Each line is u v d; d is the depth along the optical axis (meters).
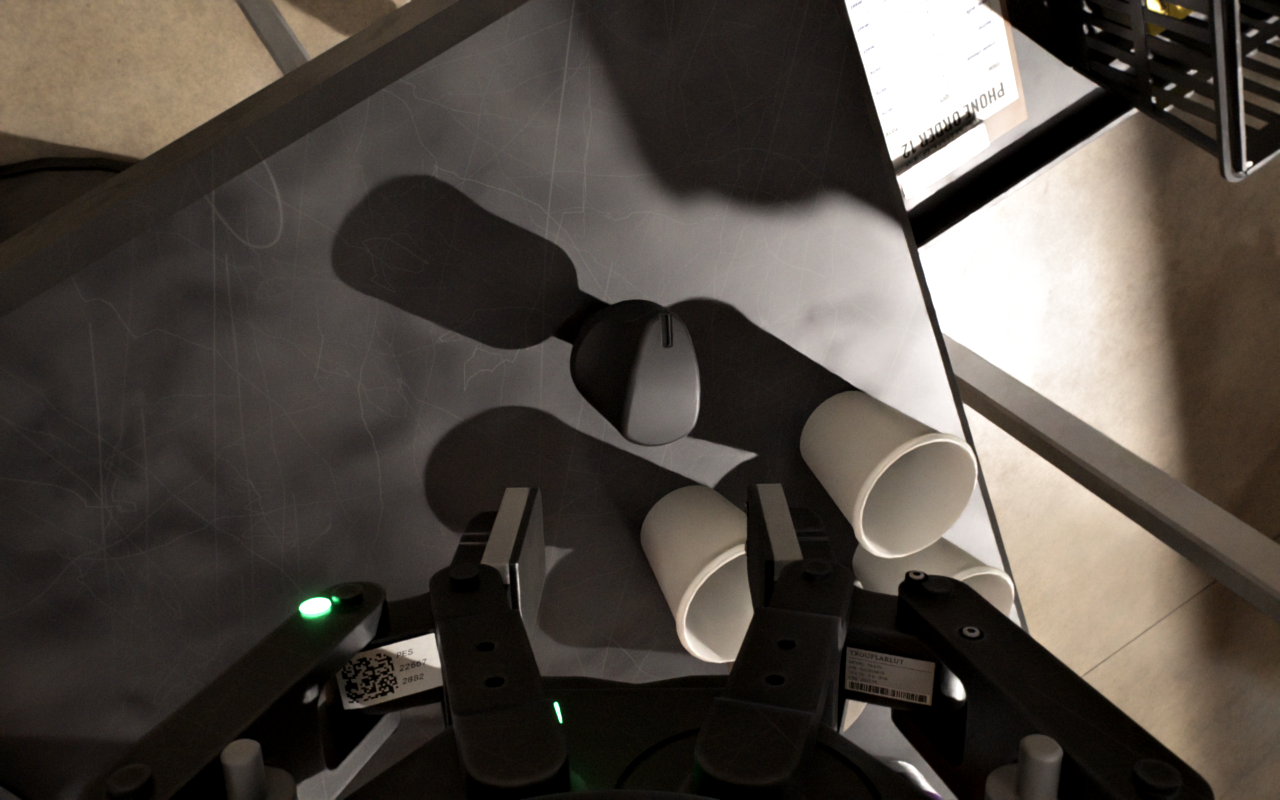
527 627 0.192
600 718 0.137
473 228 0.319
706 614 0.397
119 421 0.304
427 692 0.171
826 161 0.359
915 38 0.981
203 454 0.319
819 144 0.354
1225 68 0.849
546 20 0.298
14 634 0.322
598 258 0.341
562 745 0.119
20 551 0.310
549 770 0.115
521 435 0.362
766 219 0.360
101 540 0.319
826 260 0.379
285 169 0.289
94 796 0.124
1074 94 1.096
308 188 0.294
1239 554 0.650
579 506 0.387
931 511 0.402
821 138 0.354
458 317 0.331
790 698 0.130
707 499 0.393
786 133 0.347
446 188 0.310
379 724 0.169
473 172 0.311
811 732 0.125
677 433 0.323
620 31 0.309
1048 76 1.071
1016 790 0.130
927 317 0.412
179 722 0.138
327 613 0.164
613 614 0.420
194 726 0.137
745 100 0.336
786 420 0.408
